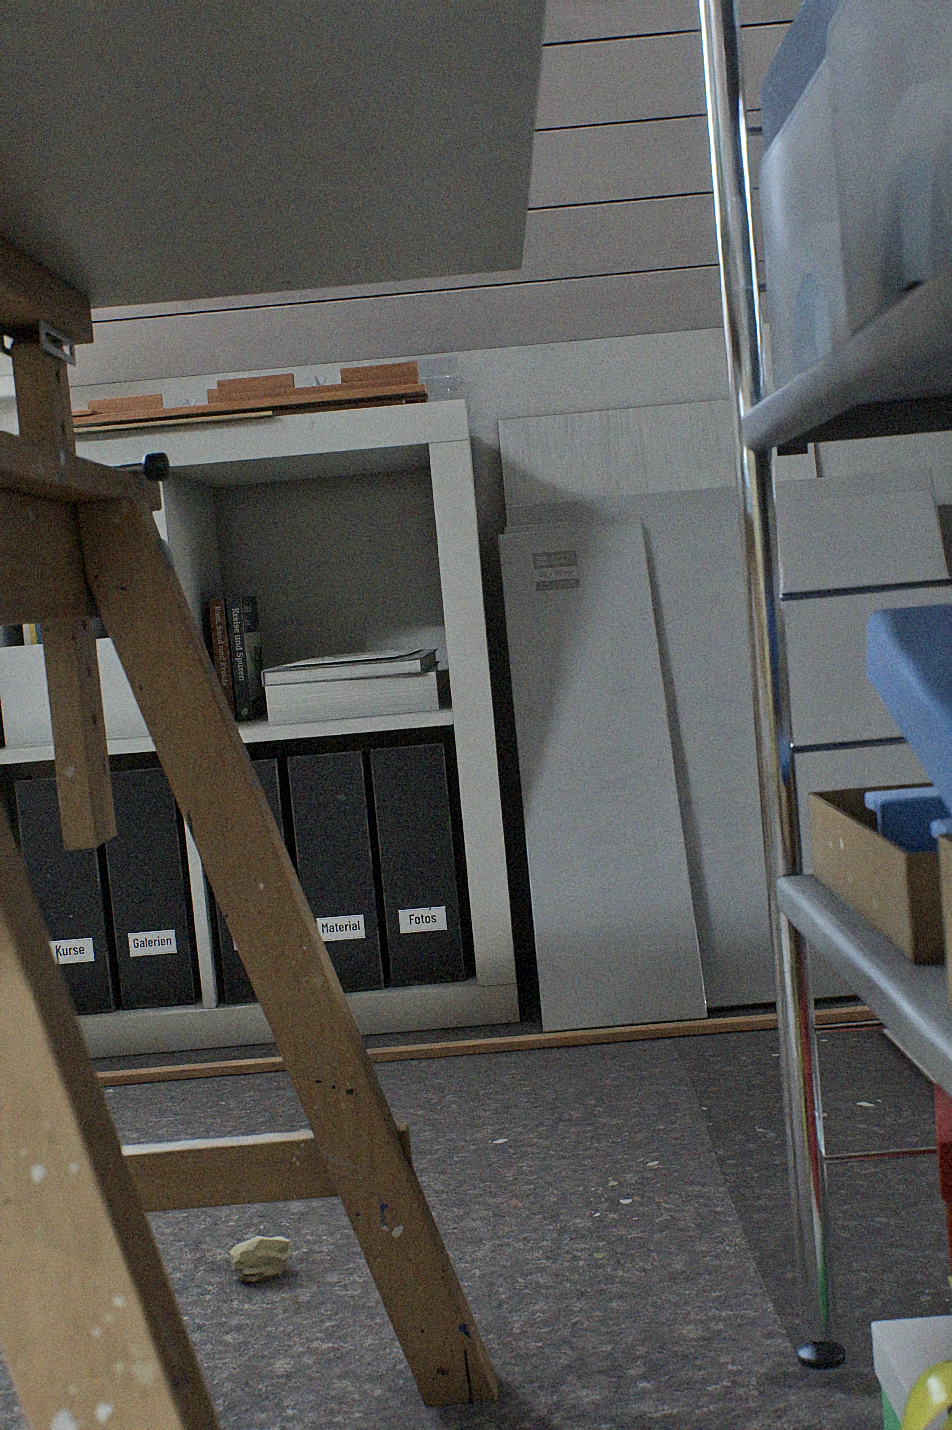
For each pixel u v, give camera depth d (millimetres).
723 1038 1934
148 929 2115
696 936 2032
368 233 1000
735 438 1056
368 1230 1089
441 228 1004
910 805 927
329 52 668
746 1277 1273
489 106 762
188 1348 554
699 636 2230
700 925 2078
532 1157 1584
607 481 2414
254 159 815
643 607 2223
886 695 824
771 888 1076
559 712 2165
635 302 2370
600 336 2410
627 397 2420
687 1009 1995
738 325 1044
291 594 2447
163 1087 1935
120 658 1018
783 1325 1188
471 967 2192
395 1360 1186
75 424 2071
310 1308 1287
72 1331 527
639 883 2063
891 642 813
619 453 2414
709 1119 1651
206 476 2219
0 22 604
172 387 2425
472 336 2398
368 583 2444
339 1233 1436
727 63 1031
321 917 2103
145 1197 1104
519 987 2271
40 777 2471
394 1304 1099
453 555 2039
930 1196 1403
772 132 966
